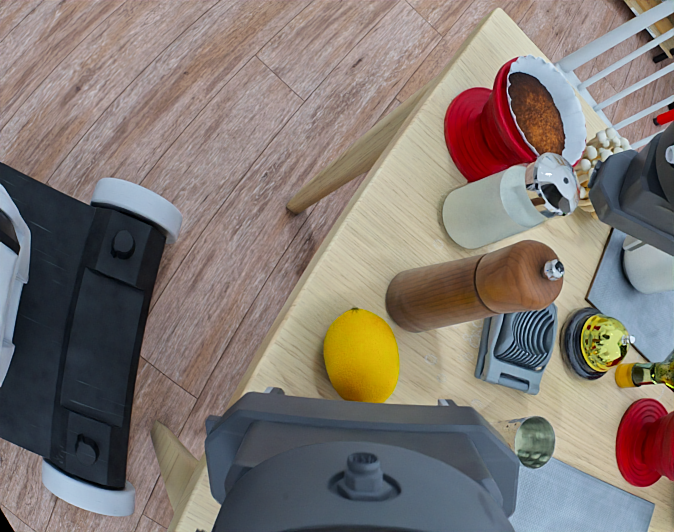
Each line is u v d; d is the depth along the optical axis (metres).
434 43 1.580
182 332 0.912
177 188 0.974
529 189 0.438
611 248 0.679
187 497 0.295
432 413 0.195
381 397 0.383
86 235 0.686
